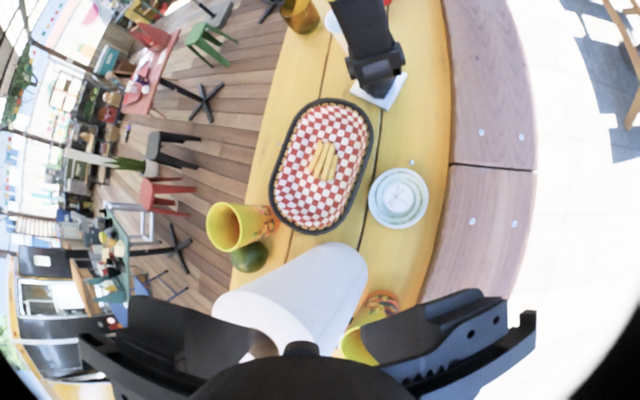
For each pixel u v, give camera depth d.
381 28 0.201
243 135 1.747
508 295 0.154
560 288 0.403
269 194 0.376
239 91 1.906
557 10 0.751
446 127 0.315
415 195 0.304
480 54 0.268
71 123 3.118
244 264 0.331
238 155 1.716
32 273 0.915
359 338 0.216
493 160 0.229
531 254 0.641
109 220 1.191
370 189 0.326
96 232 2.898
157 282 1.844
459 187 0.245
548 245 0.588
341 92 0.417
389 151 0.350
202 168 1.872
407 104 0.355
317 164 0.378
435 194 0.298
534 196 0.182
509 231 0.190
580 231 0.455
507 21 0.248
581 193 0.527
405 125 0.348
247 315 0.143
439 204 0.290
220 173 1.755
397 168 0.316
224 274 1.484
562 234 0.547
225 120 1.889
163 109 2.507
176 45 2.888
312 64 0.465
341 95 0.416
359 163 0.333
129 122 3.062
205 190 1.788
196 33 1.764
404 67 0.373
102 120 3.859
